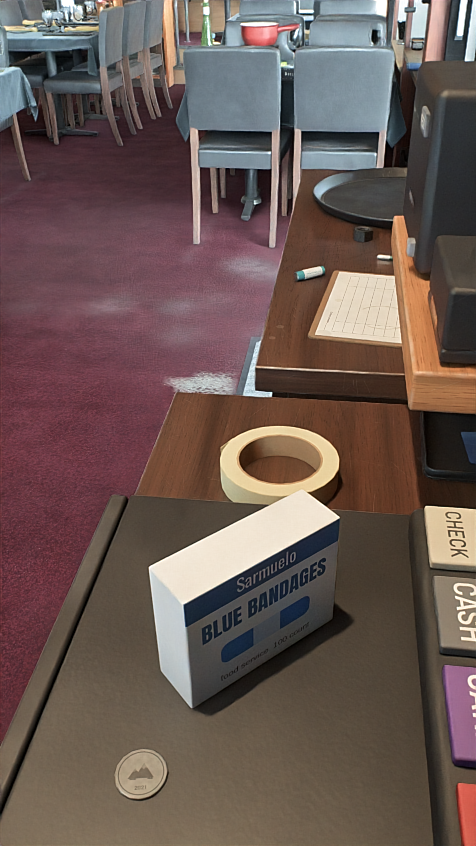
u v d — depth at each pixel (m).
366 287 1.063
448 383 0.438
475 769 0.308
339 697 0.371
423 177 0.525
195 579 0.337
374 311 0.994
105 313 3.193
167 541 0.468
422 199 0.526
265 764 0.341
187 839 0.314
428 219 0.527
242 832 0.316
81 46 5.411
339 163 3.656
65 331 3.050
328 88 3.445
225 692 0.374
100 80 5.568
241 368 2.769
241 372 2.743
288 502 0.381
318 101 3.491
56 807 0.326
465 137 0.493
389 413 0.788
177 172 5.117
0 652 1.675
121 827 0.318
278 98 3.492
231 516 0.487
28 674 1.623
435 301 0.471
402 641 0.399
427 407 0.449
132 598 0.428
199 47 3.399
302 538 0.359
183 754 0.346
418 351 0.458
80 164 5.335
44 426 2.454
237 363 2.802
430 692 0.342
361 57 3.333
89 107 6.971
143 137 6.041
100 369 2.776
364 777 0.336
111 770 0.340
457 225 0.526
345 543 0.464
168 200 4.569
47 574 1.879
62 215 4.345
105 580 0.440
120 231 4.092
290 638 0.393
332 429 0.764
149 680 0.381
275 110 3.527
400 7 5.941
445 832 0.289
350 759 0.343
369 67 3.359
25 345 2.949
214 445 0.743
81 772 0.339
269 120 3.559
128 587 0.435
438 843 0.291
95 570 0.450
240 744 0.350
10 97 4.075
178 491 0.681
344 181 1.515
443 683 0.341
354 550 0.459
